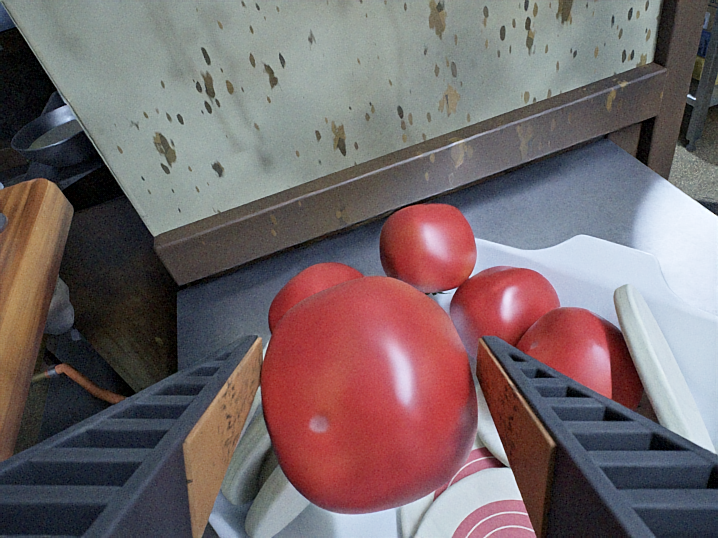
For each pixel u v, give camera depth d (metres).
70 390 0.909
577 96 0.441
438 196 0.484
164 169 0.394
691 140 1.906
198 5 0.331
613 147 0.479
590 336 0.233
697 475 0.077
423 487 0.125
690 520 0.067
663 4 0.423
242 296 0.442
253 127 0.393
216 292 0.453
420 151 0.432
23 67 2.496
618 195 0.431
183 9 0.330
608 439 0.087
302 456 0.122
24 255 0.218
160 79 0.353
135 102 0.358
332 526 0.283
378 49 0.382
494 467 0.277
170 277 0.604
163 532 0.077
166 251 0.418
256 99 0.380
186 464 0.086
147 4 0.323
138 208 0.407
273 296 0.434
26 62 2.487
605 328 0.238
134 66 0.343
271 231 0.434
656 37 0.441
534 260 0.334
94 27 0.323
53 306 0.263
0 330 0.186
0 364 0.178
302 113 0.396
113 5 0.319
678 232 0.389
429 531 0.253
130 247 0.565
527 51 0.416
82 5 0.314
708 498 0.068
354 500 0.124
